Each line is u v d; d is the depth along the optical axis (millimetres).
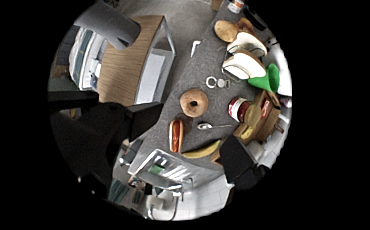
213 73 207
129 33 291
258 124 181
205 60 204
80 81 782
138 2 874
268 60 99
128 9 959
